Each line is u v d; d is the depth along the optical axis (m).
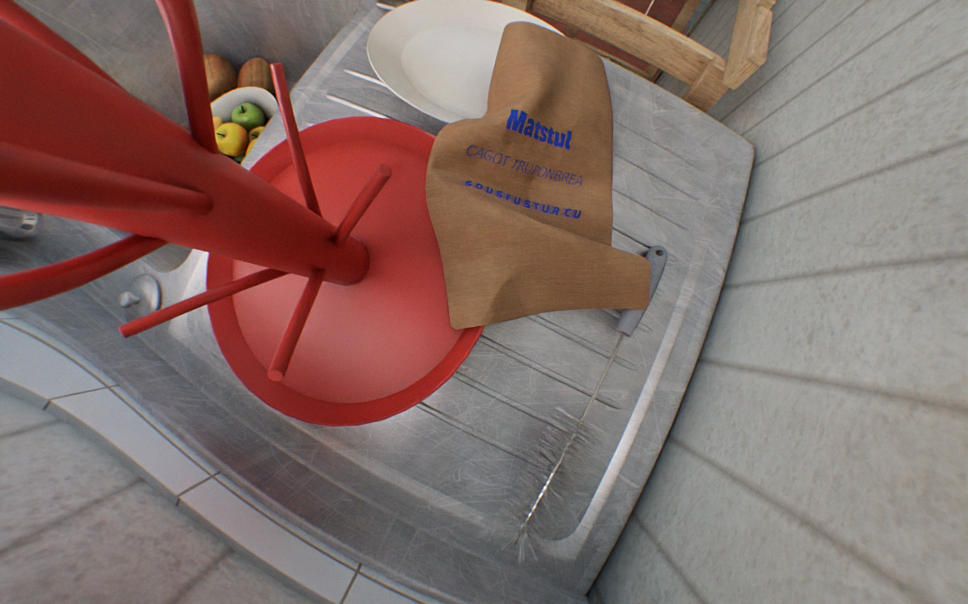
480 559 0.254
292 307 0.281
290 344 0.140
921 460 0.106
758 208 0.299
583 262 0.258
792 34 0.322
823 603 0.113
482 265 0.270
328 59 0.319
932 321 0.119
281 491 0.216
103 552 0.122
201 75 0.080
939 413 0.107
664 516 0.239
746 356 0.240
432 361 0.279
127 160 0.068
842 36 0.241
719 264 0.302
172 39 0.068
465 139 0.259
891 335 0.132
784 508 0.149
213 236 0.116
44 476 0.137
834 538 0.119
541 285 0.278
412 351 0.280
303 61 0.548
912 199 0.145
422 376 0.277
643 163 0.321
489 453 0.277
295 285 0.284
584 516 0.271
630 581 0.229
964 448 0.100
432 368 0.279
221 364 0.275
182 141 0.088
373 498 0.261
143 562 0.126
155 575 0.124
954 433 0.102
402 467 0.272
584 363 0.291
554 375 0.286
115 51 0.395
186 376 0.267
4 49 0.050
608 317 0.298
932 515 0.100
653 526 0.244
